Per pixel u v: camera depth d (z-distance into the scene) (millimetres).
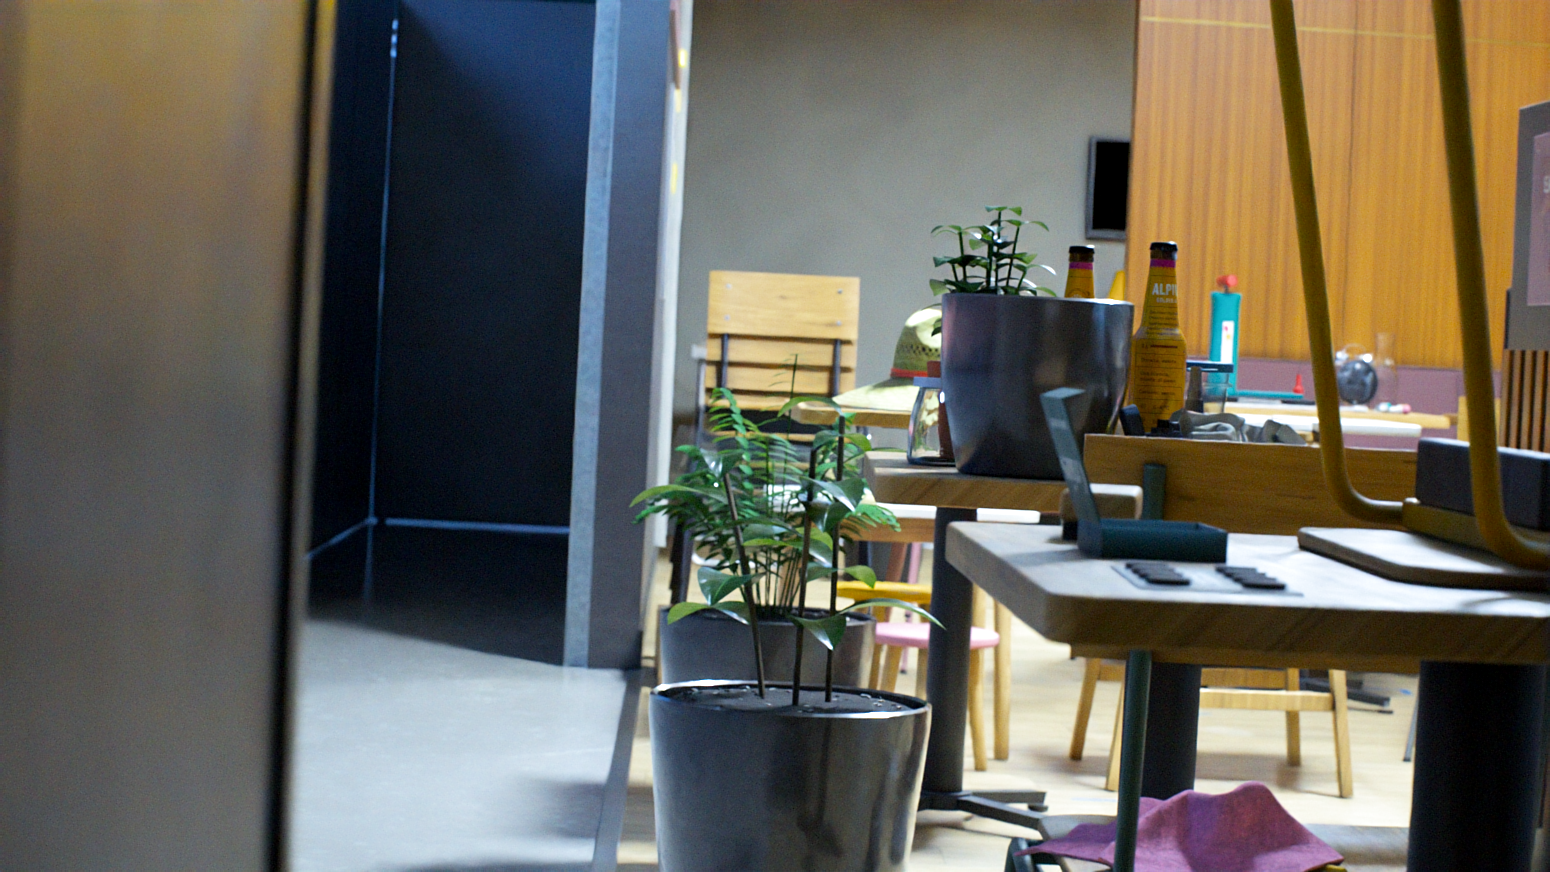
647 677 7876
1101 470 2310
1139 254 8946
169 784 649
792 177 13305
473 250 13272
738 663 4875
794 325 8644
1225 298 8052
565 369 13298
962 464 2966
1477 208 1694
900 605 3847
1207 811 2532
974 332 2925
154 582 621
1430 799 1871
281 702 820
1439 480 2015
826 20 13291
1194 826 2534
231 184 699
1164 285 3049
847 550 11245
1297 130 2138
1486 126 8967
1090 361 2913
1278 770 6638
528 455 13303
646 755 6431
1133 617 1579
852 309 8650
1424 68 8957
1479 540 1911
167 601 638
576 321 13294
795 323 8645
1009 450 2923
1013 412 2913
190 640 671
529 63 13257
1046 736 7061
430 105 13250
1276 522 2306
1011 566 1767
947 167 13323
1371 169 8960
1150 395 3041
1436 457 2027
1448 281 8976
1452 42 1682
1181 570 1773
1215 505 2307
